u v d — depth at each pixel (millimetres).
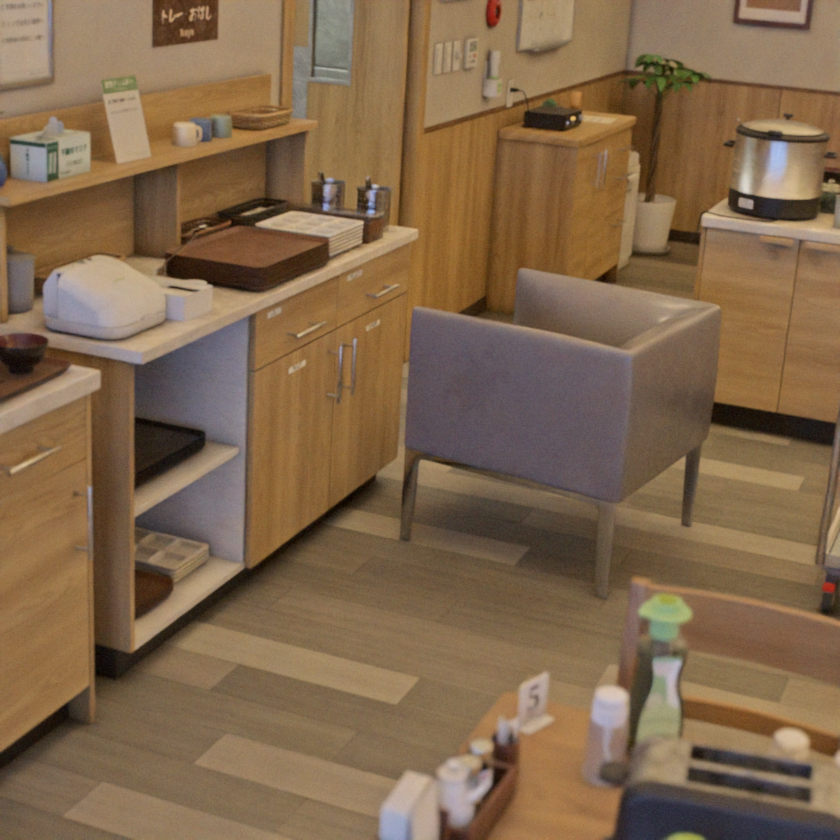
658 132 8497
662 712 2127
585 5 7895
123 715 3575
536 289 4876
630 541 4727
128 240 4241
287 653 3912
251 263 4002
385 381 4830
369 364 4685
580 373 4163
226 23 4572
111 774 3336
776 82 8530
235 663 3846
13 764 3350
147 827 3157
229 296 3900
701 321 4490
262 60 4818
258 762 3418
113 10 4020
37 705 3306
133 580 3626
